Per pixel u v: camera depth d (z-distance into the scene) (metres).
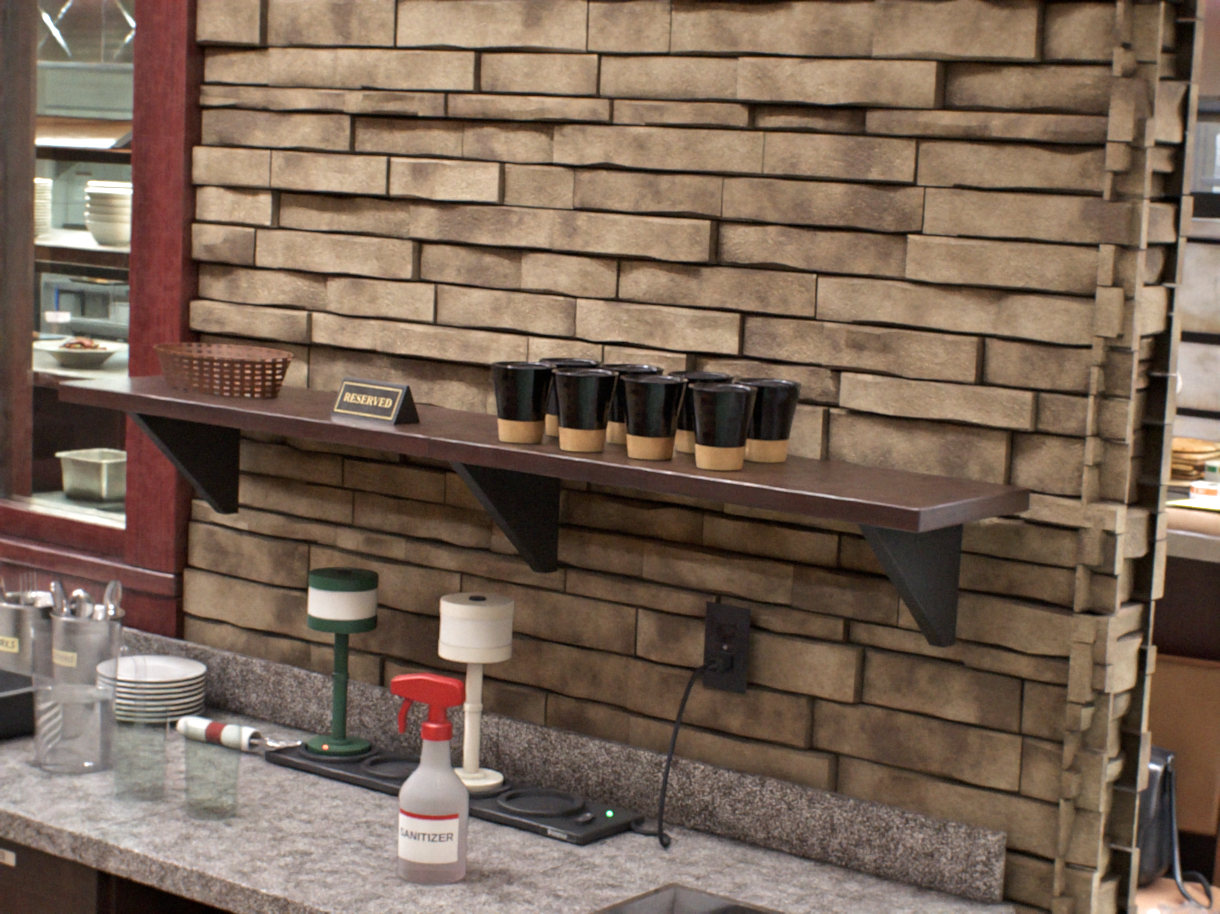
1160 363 2.992
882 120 3.027
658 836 3.119
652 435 2.989
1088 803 2.949
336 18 3.585
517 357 3.409
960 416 2.988
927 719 3.076
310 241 3.639
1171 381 2.962
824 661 3.137
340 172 3.587
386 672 3.625
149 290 3.832
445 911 2.850
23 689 3.529
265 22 3.680
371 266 3.566
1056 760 2.956
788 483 2.852
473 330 3.476
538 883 2.972
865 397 3.070
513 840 3.147
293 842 3.094
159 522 3.861
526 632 3.439
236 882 2.925
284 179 3.657
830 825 3.104
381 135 3.567
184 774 3.390
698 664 3.277
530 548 3.309
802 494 2.792
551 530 3.342
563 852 3.104
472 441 3.103
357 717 3.598
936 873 3.014
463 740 3.474
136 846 3.047
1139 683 3.025
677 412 2.999
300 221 3.676
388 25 3.531
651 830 3.195
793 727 3.183
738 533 3.216
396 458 3.574
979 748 3.027
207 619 3.845
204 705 3.731
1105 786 2.946
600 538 3.358
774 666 3.182
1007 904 2.973
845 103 3.056
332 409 3.317
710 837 3.201
